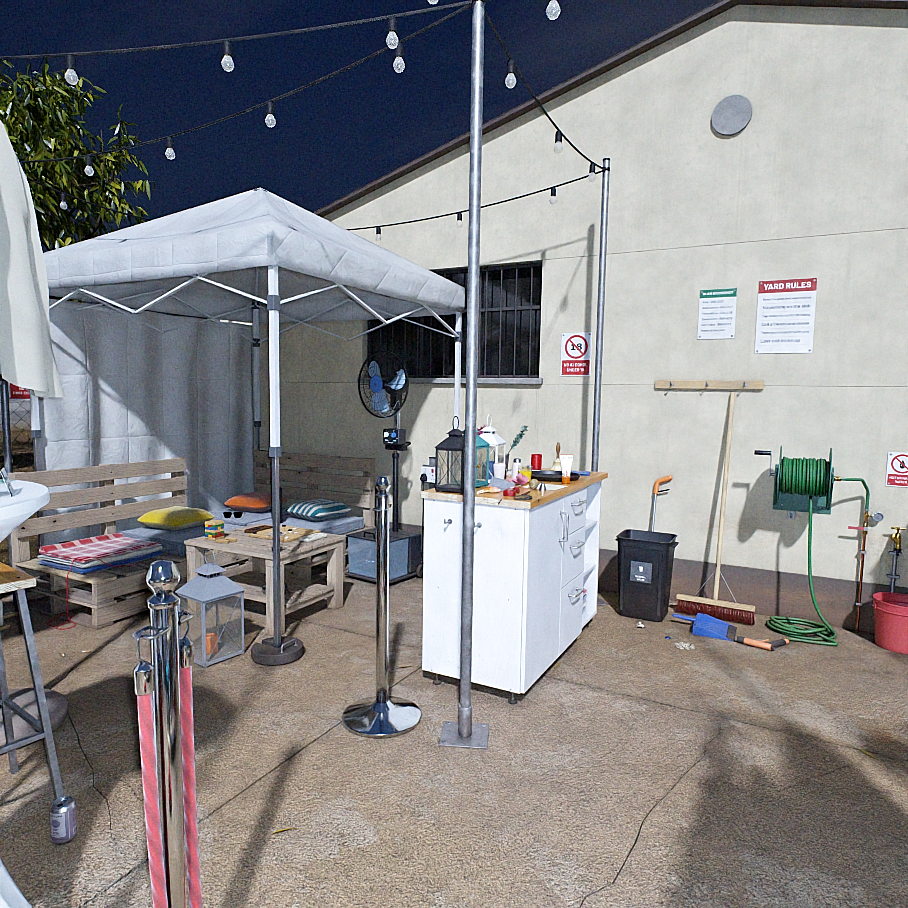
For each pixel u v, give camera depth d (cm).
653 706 275.4
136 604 372.8
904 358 351.4
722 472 399.2
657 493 415.2
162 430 488.7
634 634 358.2
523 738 248.1
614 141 413.6
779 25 366.3
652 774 225.9
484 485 302.5
